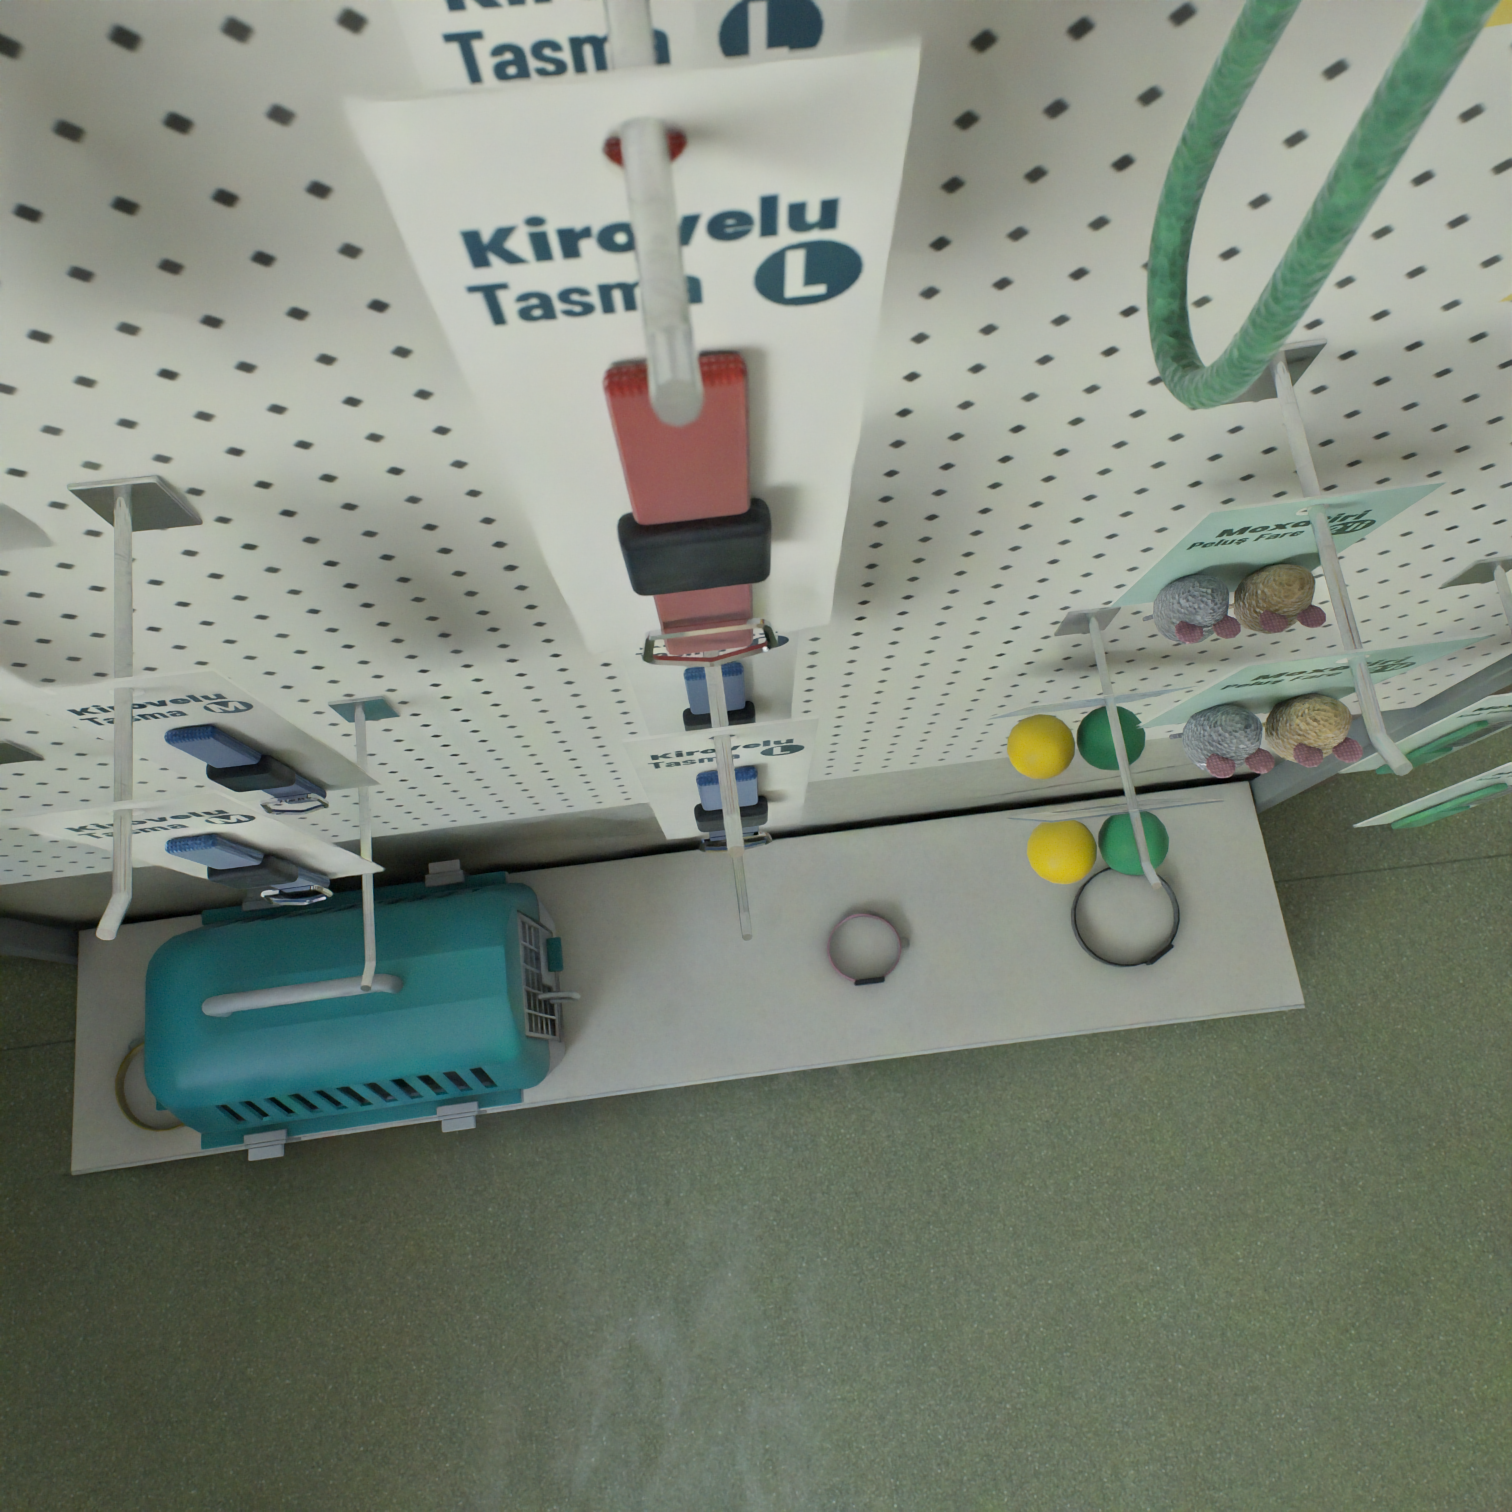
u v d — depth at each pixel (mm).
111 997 1392
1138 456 546
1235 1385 1413
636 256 155
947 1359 1420
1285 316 232
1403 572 744
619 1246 1451
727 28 202
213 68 294
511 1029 1127
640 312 196
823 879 1422
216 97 301
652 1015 1383
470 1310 1435
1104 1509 1382
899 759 1041
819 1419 1404
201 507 486
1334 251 217
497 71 205
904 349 440
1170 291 285
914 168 353
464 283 184
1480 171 392
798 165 169
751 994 1388
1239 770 1448
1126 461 550
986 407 487
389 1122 1355
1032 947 1401
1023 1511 1381
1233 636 525
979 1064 1503
